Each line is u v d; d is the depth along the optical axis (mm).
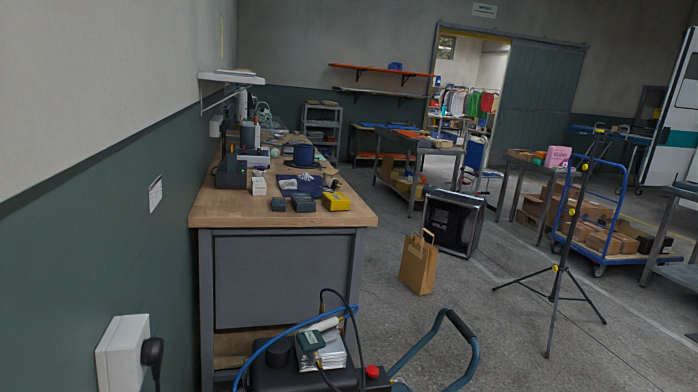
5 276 319
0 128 309
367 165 6727
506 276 3026
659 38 7712
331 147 6641
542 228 3665
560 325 2426
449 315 1242
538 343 2222
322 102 6116
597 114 7887
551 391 1861
